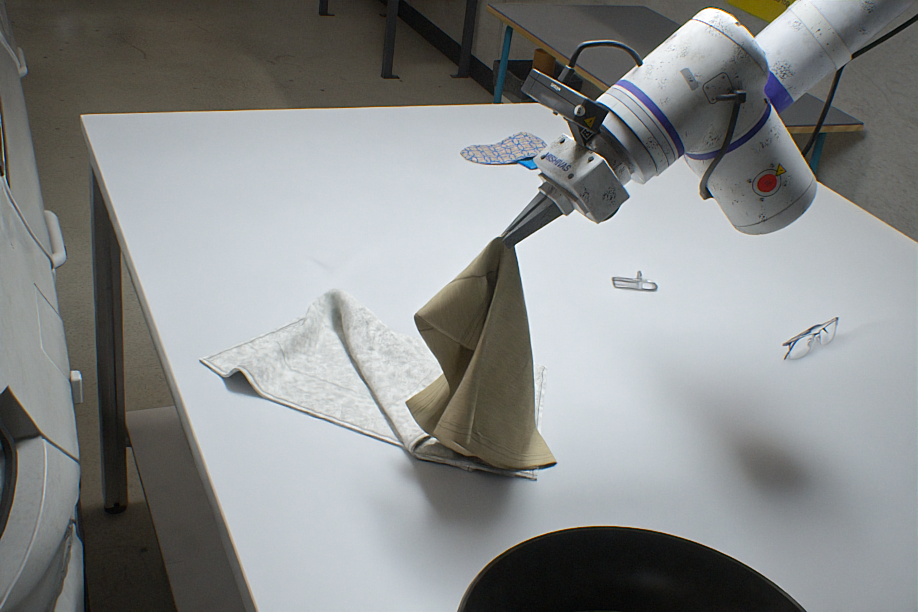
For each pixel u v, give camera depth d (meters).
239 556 1.101
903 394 1.524
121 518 2.475
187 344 1.431
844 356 1.599
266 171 1.951
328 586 1.079
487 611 1.018
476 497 1.224
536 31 3.565
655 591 1.084
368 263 1.687
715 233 1.935
